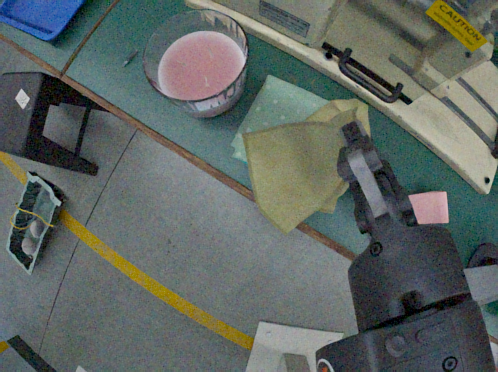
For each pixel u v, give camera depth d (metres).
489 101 0.395
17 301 1.146
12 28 0.436
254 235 1.161
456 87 0.396
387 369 0.098
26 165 1.177
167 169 1.173
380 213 0.162
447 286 0.120
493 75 0.398
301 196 0.395
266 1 0.333
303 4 0.301
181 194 1.168
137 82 0.426
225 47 0.364
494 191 0.416
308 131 0.329
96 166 1.156
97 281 1.153
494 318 0.405
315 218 0.416
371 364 0.101
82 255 1.158
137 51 0.423
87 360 1.134
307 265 1.155
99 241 1.160
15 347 1.035
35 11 0.434
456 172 0.418
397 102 0.395
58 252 1.159
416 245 0.139
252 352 1.126
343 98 0.423
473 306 0.111
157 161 1.174
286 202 0.411
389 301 0.132
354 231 0.415
